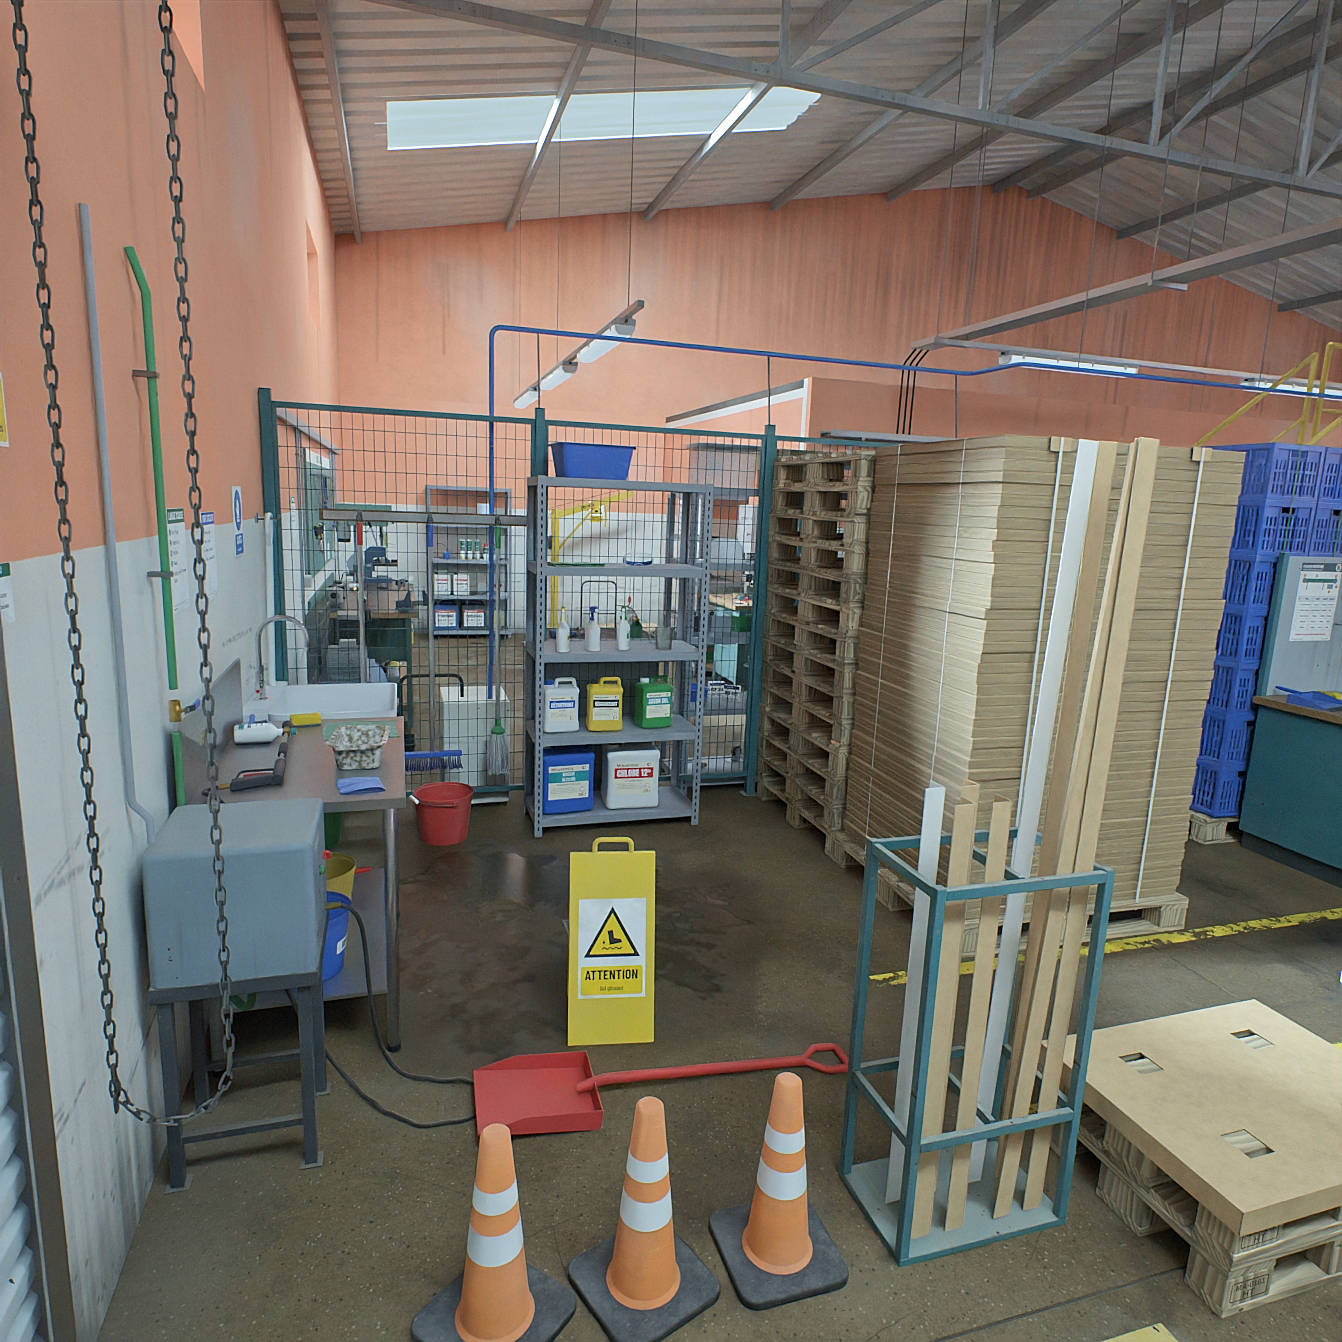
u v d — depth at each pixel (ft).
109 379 6.499
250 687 12.318
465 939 11.329
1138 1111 7.112
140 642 7.145
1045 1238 6.993
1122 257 42.719
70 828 5.568
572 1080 8.611
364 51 19.575
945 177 37.492
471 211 32.086
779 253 37.487
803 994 10.367
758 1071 8.918
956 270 40.157
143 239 7.457
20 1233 4.112
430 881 12.984
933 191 39.089
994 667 10.830
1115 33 25.090
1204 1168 6.511
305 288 21.115
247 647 12.139
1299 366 22.552
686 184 32.824
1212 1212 6.340
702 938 11.608
